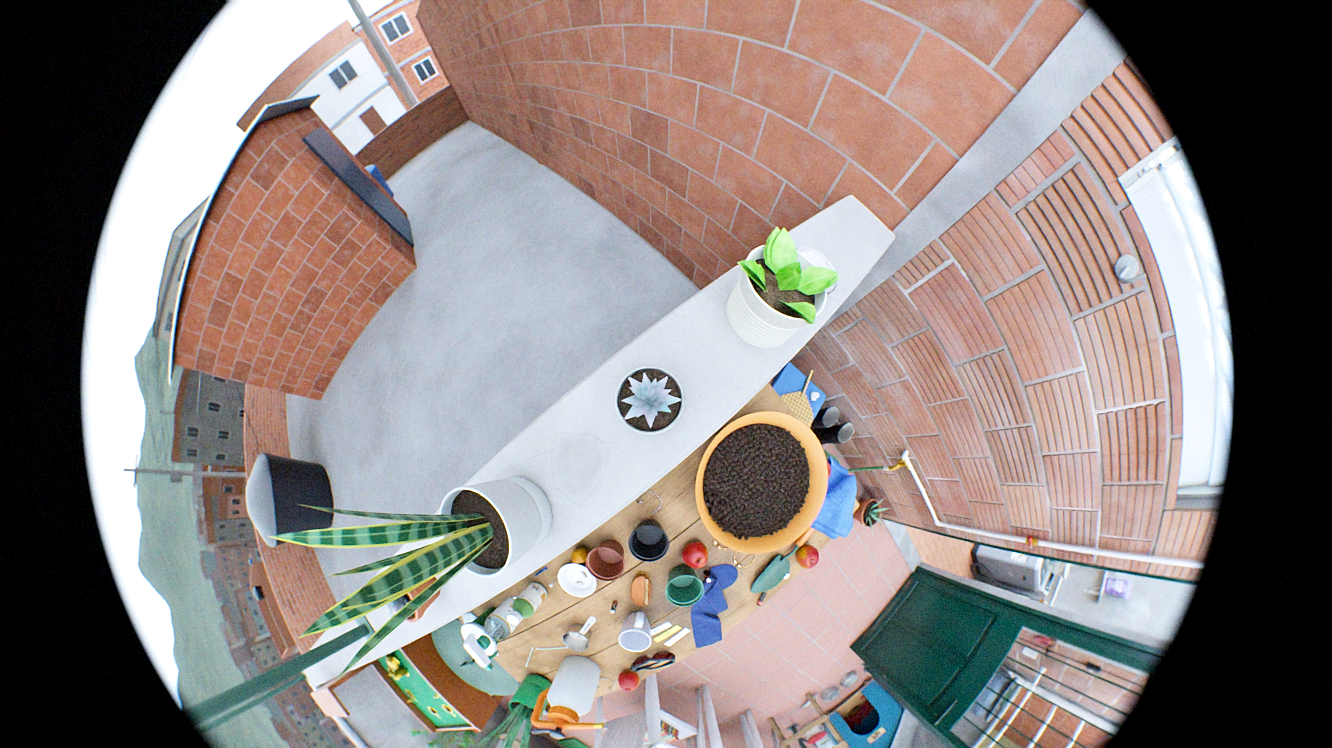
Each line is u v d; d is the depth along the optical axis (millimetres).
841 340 957
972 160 158
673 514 622
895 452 984
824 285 288
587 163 1548
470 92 1764
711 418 371
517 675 471
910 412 787
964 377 481
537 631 528
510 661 487
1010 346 288
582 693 364
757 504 568
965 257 318
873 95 235
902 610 1008
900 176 349
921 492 892
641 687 1106
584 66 698
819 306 300
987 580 903
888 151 325
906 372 723
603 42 514
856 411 1131
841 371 1074
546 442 364
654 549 569
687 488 636
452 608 288
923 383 663
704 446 659
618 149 1177
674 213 1320
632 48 501
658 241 1708
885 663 735
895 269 546
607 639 531
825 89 309
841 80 258
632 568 592
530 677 452
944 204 291
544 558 324
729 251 1212
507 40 647
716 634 529
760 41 282
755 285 327
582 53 615
